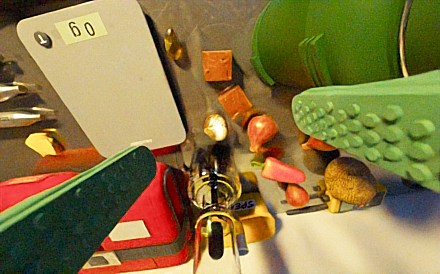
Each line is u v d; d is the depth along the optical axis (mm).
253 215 311
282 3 139
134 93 239
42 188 250
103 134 266
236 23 221
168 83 237
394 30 63
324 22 81
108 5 190
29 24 194
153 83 234
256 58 211
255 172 349
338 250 327
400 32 62
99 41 206
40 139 269
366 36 69
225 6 211
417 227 341
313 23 89
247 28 224
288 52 132
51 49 207
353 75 81
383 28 65
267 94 270
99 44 208
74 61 215
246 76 254
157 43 226
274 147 321
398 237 330
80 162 310
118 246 287
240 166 338
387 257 304
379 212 383
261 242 365
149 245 290
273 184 369
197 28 221
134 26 201
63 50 208
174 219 290
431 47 56
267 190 377
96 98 239
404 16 59
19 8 200
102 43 207
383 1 62
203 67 243
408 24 59
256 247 357
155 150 307
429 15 53
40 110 259
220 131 262
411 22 58
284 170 294
